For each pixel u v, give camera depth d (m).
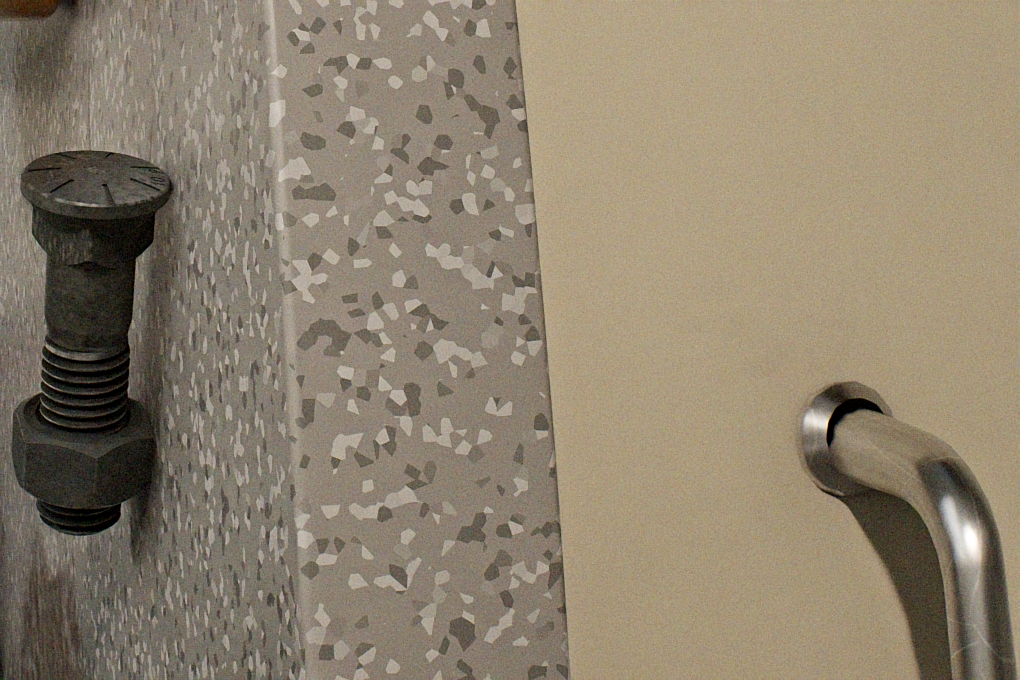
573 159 0.340
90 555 0.416
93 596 0.412
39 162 0.349
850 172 0.353
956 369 0.347
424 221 0.288
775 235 0.346
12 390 0.522
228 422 0.307
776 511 0.331
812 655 0.325
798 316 0.342
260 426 0.290
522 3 0.346
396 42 0.294
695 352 0.336
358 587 0.270
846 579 0.330
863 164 0.354
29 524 0.494
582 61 0.346
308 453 0.274
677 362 0.334
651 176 0.343
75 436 0.352
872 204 0.352
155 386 0.357
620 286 0.336
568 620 0.317
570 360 0.330
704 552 0.326
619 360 0.332
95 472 0.348
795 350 0.340
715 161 0.347
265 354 0.288
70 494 0.351
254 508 0.292
